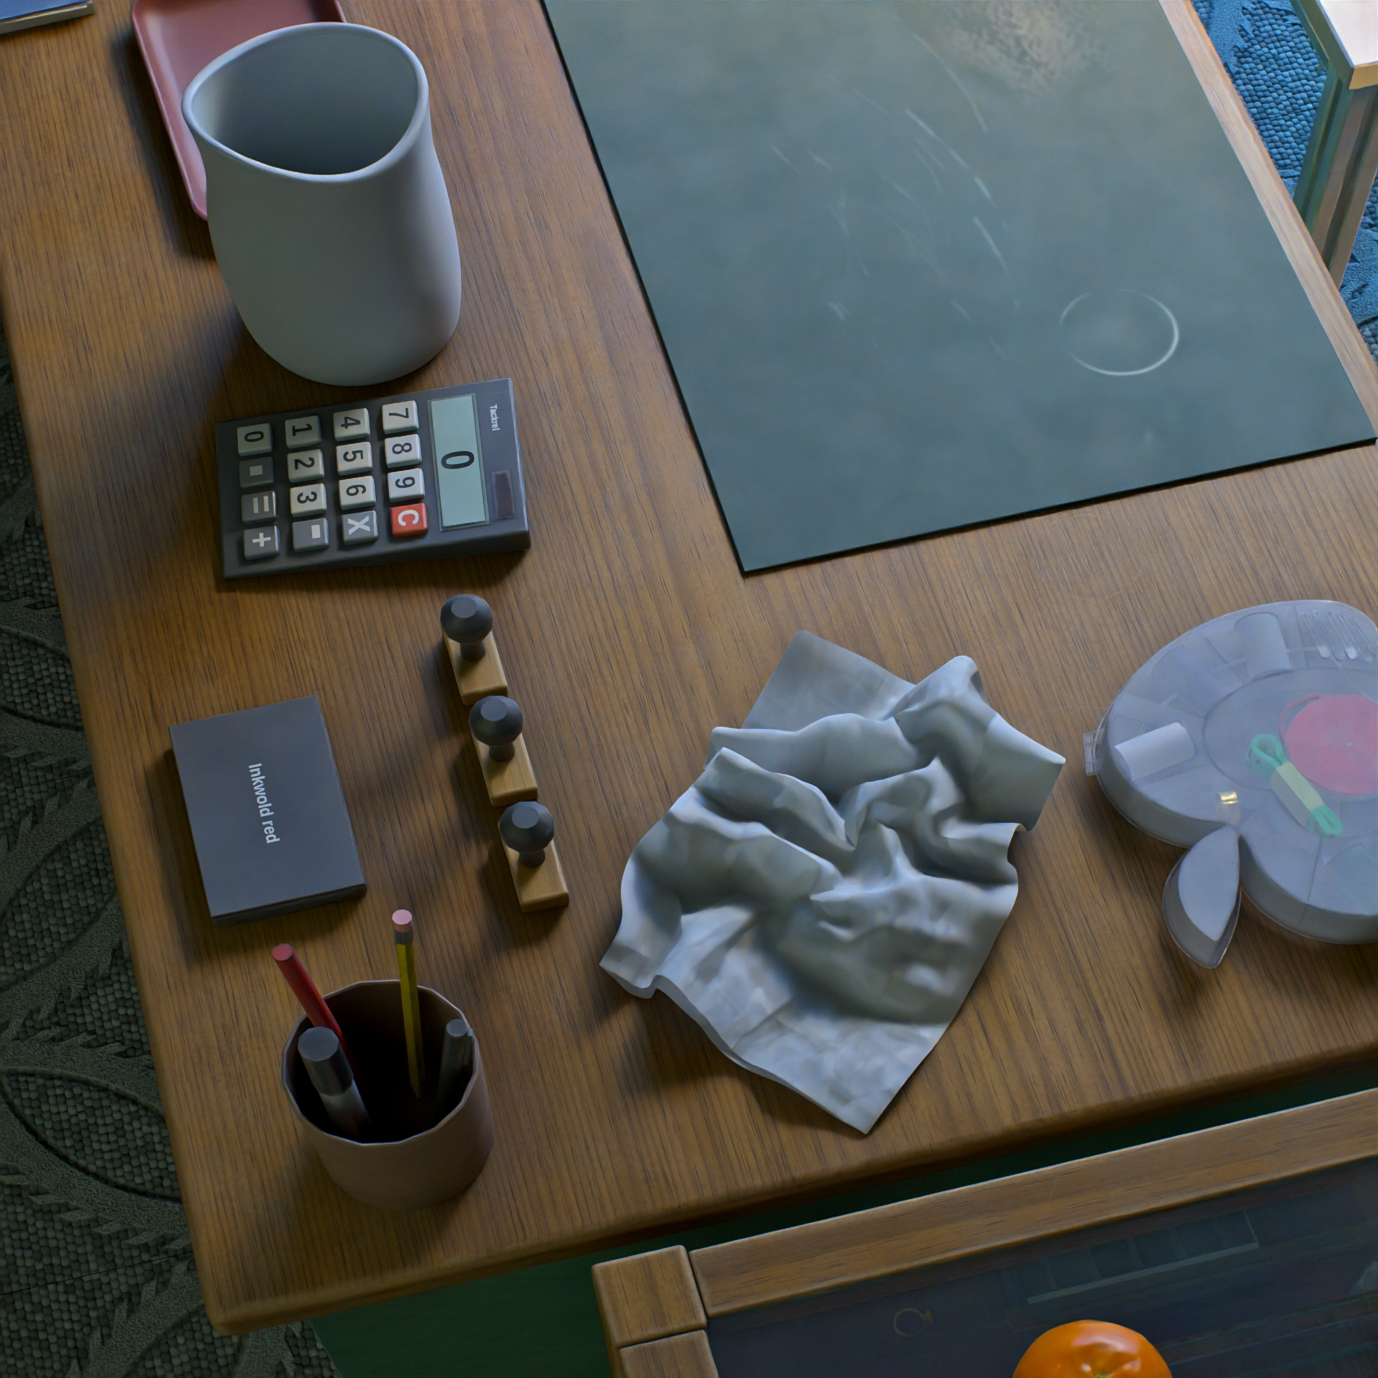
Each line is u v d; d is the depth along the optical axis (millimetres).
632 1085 1270
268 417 1448
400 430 1432
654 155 1537
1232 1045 1273
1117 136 1536
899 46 1572
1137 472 1426
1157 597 1392
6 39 1595
